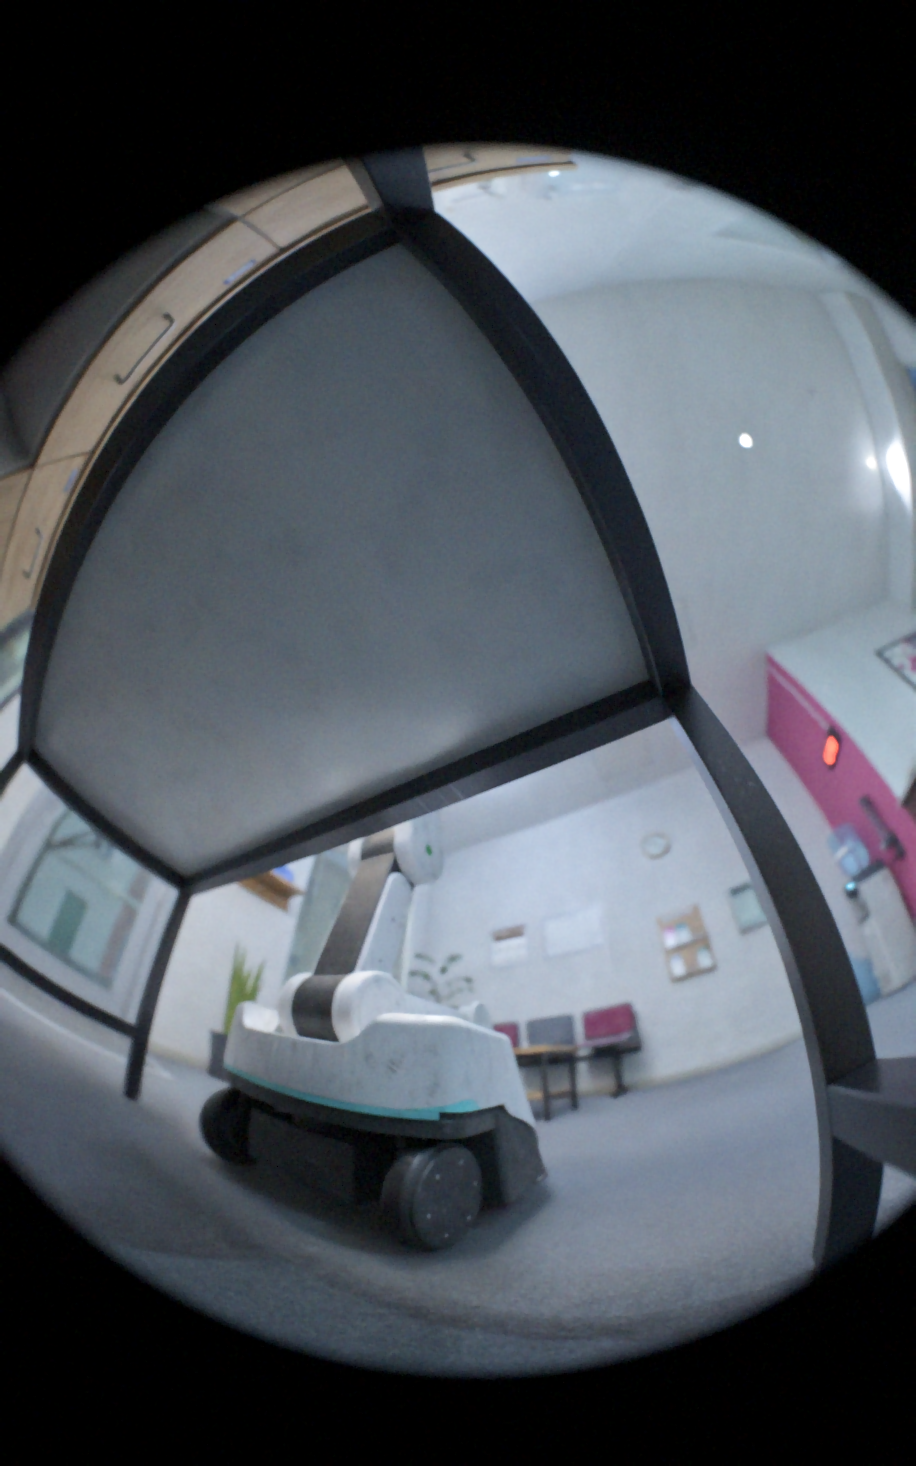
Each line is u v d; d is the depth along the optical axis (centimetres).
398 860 82.7
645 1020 247.0
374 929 65.2
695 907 289.4
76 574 28.4
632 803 401.5
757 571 232.4
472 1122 34.0
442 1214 21.8
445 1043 40.0
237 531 31.3
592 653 43.6
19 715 38.9
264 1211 18.4
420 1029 41.3
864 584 215.5
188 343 11.6
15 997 39.6
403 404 24.3
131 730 49.5
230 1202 17.1
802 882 21.4
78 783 59.5
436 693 47.5
